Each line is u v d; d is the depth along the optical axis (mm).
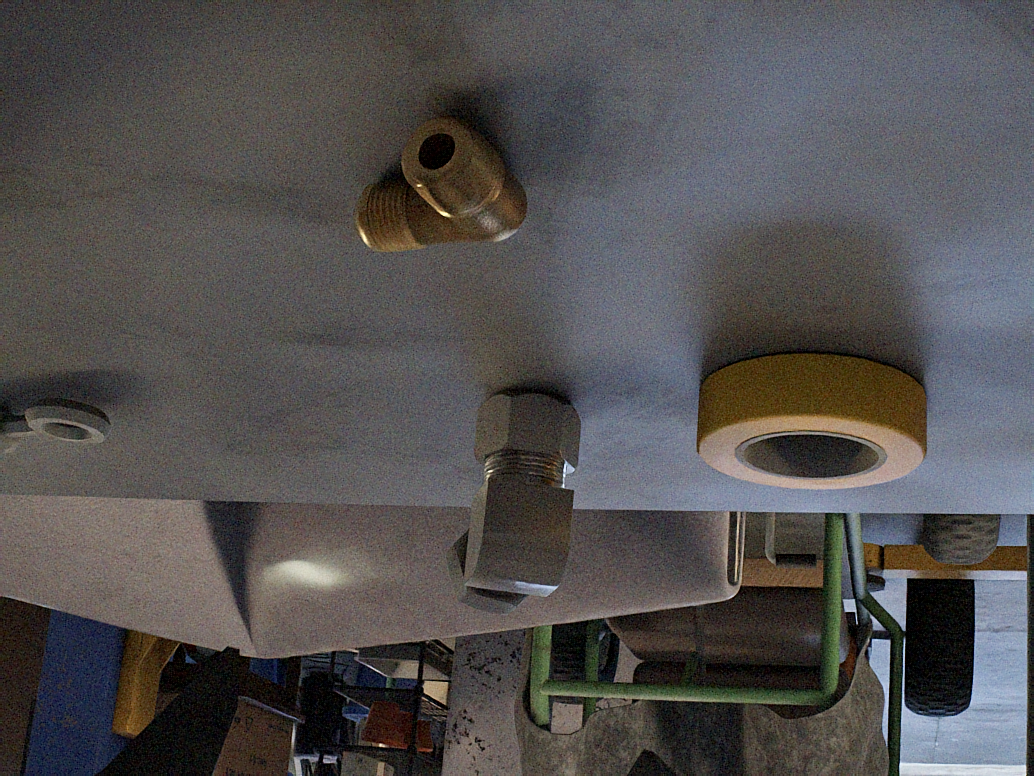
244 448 523
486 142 299
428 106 298
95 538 1418
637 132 300
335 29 274
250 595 1539
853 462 430
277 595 1498
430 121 297
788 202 321
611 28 266
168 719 153
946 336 379
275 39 279
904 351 391
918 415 403
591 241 348
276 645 1582
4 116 314
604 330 396
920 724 6195
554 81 285
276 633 1556
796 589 3064
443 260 365
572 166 315
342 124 307
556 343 408
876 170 304
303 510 1414
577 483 525
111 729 3497
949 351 388
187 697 159
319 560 1419
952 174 302
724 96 284
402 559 1349
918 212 319
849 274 351
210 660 4247
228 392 469
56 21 278
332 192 336
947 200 313
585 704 3525
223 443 520
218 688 164
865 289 358
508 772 4380
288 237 360
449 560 466
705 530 1178
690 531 1181
